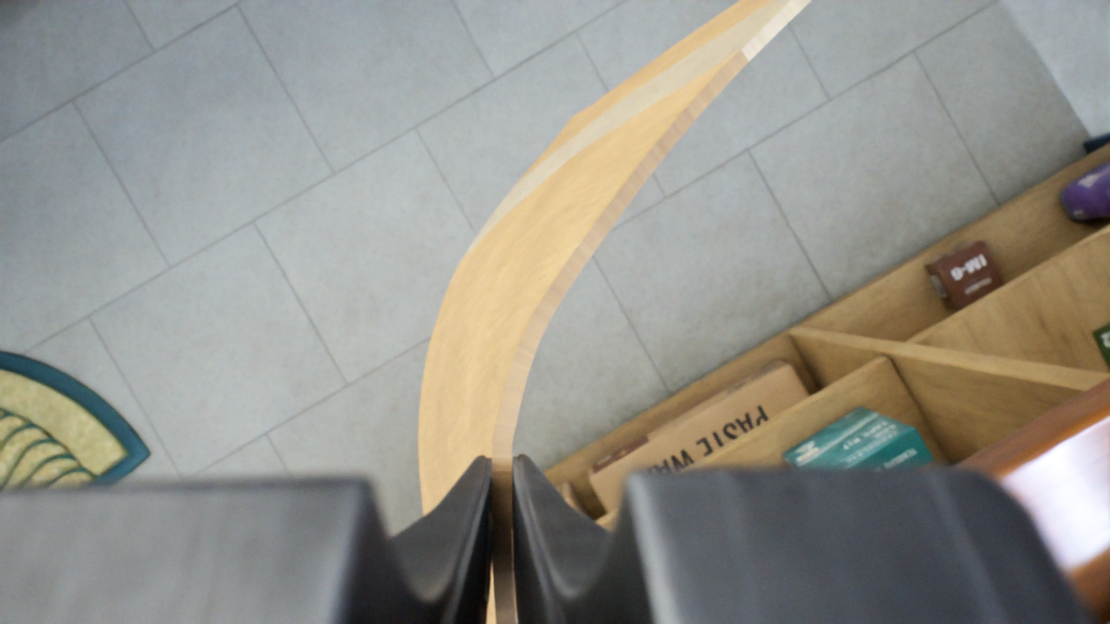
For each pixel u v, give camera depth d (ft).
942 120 4.462
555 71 4.463
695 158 4.468
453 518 0.349
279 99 4.469
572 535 0.323
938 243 4.111
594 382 4.487
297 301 4.484
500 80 4.464
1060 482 1.465
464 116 4.468
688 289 4.478
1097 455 1.464
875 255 4.473
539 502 0.374
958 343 2.839
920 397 2.771
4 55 4.469
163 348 4.489
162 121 4.472
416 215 4.476
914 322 4.084
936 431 2.804
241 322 4.486
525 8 4.459
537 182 1.032
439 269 4.480
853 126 4.464
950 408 2.571
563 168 0.879
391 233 4.478
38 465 4.464
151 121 4.472
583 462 4.098
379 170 4.473
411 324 4.484
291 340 4.487
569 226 0.602
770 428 2.845
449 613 0.251
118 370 4.492
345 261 4.480
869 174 4.467
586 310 4.481
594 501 4.101
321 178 4.474
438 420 0.991
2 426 4.440
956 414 2.551
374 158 4.472
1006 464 1.479
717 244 4.474
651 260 4.476
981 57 4.457
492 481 0.474
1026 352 2.839
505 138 4.469
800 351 4.013
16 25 4.467
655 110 0.719
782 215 4.471
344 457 4.496
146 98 4.471
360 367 4.488
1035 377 1.971
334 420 4.493
